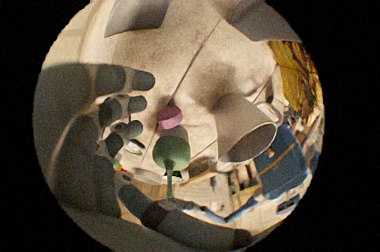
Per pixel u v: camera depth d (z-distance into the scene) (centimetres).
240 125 7.9
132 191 5.4
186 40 9.7
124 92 6.5
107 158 5.6
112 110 6.5
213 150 24.8
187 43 10.0
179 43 10.1
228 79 12.6
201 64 11.9
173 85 14.7
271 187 19.7
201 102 16.0
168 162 12.9
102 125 5.6
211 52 10.4
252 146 10.9
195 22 7.3
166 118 13.6
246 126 7.1
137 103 9.5
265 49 6.4
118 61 11.9
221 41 8.8
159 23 7.3
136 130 10.4
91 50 8.6
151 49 10.9
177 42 10.0
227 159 10.7
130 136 9.8
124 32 8.1
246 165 179.9
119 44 9.6
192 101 16.1
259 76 10.5
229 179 222.3
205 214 36.7
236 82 12.5
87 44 6.9
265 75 9.8
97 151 5.1
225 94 14.4
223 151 9.3
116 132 8.1
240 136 7.2
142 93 16.1
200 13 5.8
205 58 11.2
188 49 10.6
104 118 5.6
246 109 8.5
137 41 9.7
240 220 64.9
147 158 33.1
